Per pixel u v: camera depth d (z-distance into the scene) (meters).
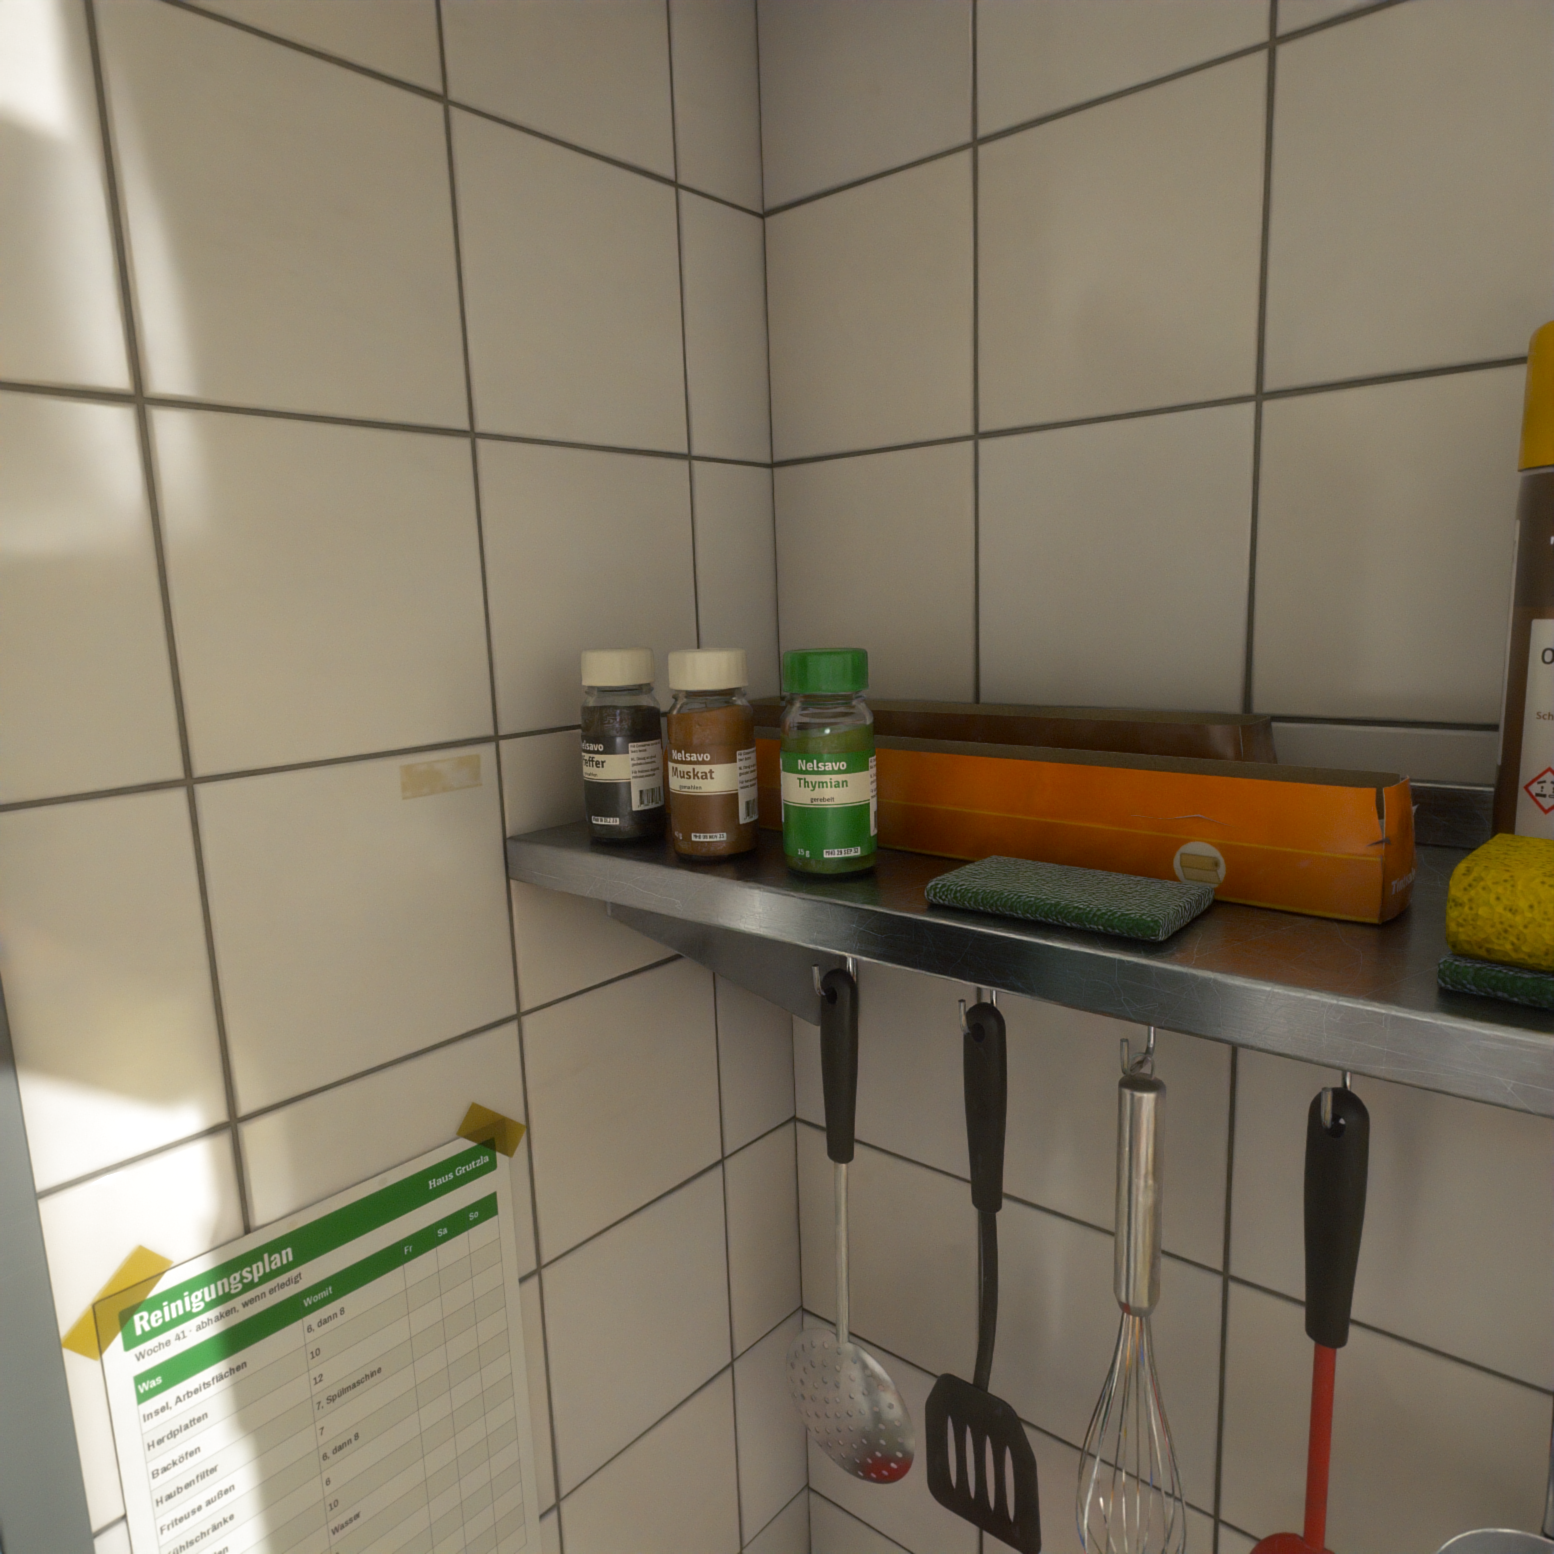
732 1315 0.796
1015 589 0.643
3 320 0.412
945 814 0.516
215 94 0.462
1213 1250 0.626
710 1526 0.795
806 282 0.706
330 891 0.531
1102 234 0.579
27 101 0.412
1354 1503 0.595
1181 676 0.587
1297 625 0.546
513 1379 0.641
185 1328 0.494
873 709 0.682
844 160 0.674
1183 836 0.439
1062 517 0.617
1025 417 0.623
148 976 0.471
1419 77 0.479
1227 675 0.572
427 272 0.543
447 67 0.542
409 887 0.564
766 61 0.700
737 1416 0.810
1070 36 0.574
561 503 0.617
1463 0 0.465
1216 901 0.434
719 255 0.695
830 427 0.711
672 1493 0.760
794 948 0.730
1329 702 0.542
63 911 0.444
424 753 0.564
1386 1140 0.556
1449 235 0.481
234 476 0.481
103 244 0.435
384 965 0.557
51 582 0.432
